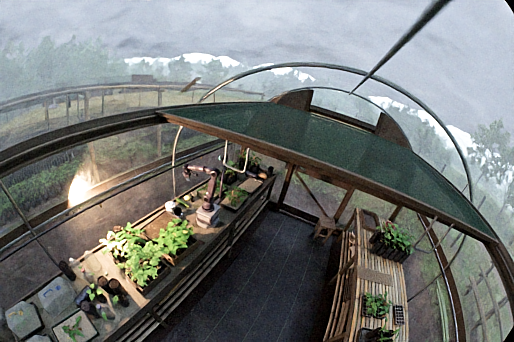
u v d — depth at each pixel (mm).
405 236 1465
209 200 1616
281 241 2694
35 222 598
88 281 763
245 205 2098
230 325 1415
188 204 1970
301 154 625
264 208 3259
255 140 681
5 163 215
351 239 2412
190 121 800
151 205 2847
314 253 2531
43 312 354
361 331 788
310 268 2261
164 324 1162
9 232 358
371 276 1333
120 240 1099
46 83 13856
